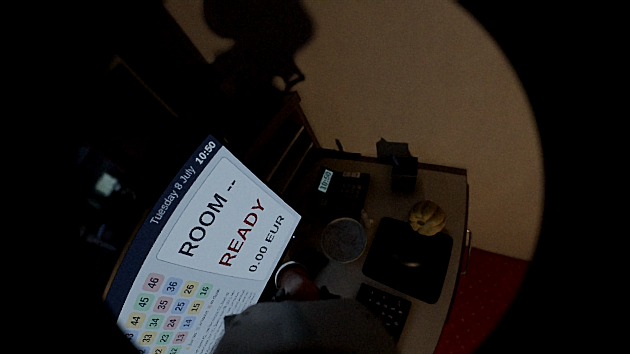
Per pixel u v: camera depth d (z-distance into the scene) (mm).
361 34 282
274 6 288
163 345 166
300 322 64
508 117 241
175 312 188
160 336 164
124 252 135
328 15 272
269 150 600
